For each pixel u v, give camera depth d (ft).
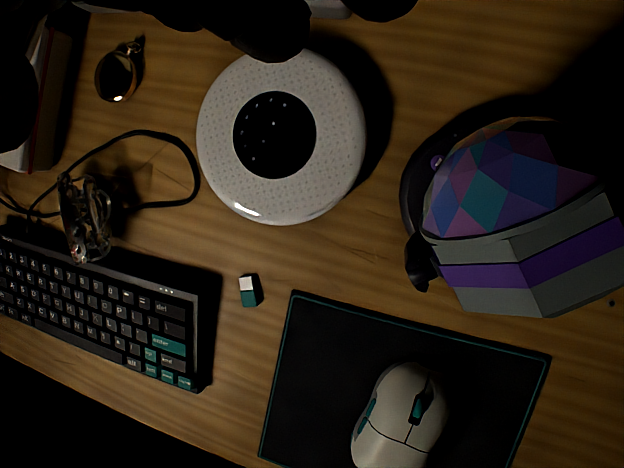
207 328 1.115
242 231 1.072
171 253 1.144
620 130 0.790
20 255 1.218
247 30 0.278
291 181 0.925
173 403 1.200
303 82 0.897
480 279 0.499
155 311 1.069
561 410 0.871
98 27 1.161
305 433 1.063
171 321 1.065
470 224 0.486
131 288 1.101
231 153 0.962
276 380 1.073
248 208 0.964
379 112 0.943
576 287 0.431
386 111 0.938
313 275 1.025
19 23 0.238
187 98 1.087
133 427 4.401
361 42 0.940
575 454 0.869
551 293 0.440
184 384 1.090
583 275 0.427
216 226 1.093
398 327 0.963
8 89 0.230
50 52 1.089
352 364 1.005
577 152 0.439
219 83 0.960
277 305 1.062
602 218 0.409
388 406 0.885
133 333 1.123
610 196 0.409
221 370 1.133
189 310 1.052
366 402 1.003
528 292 0.449
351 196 0.980
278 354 1.064
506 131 0.503
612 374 0.832
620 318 0.819
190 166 1.101
